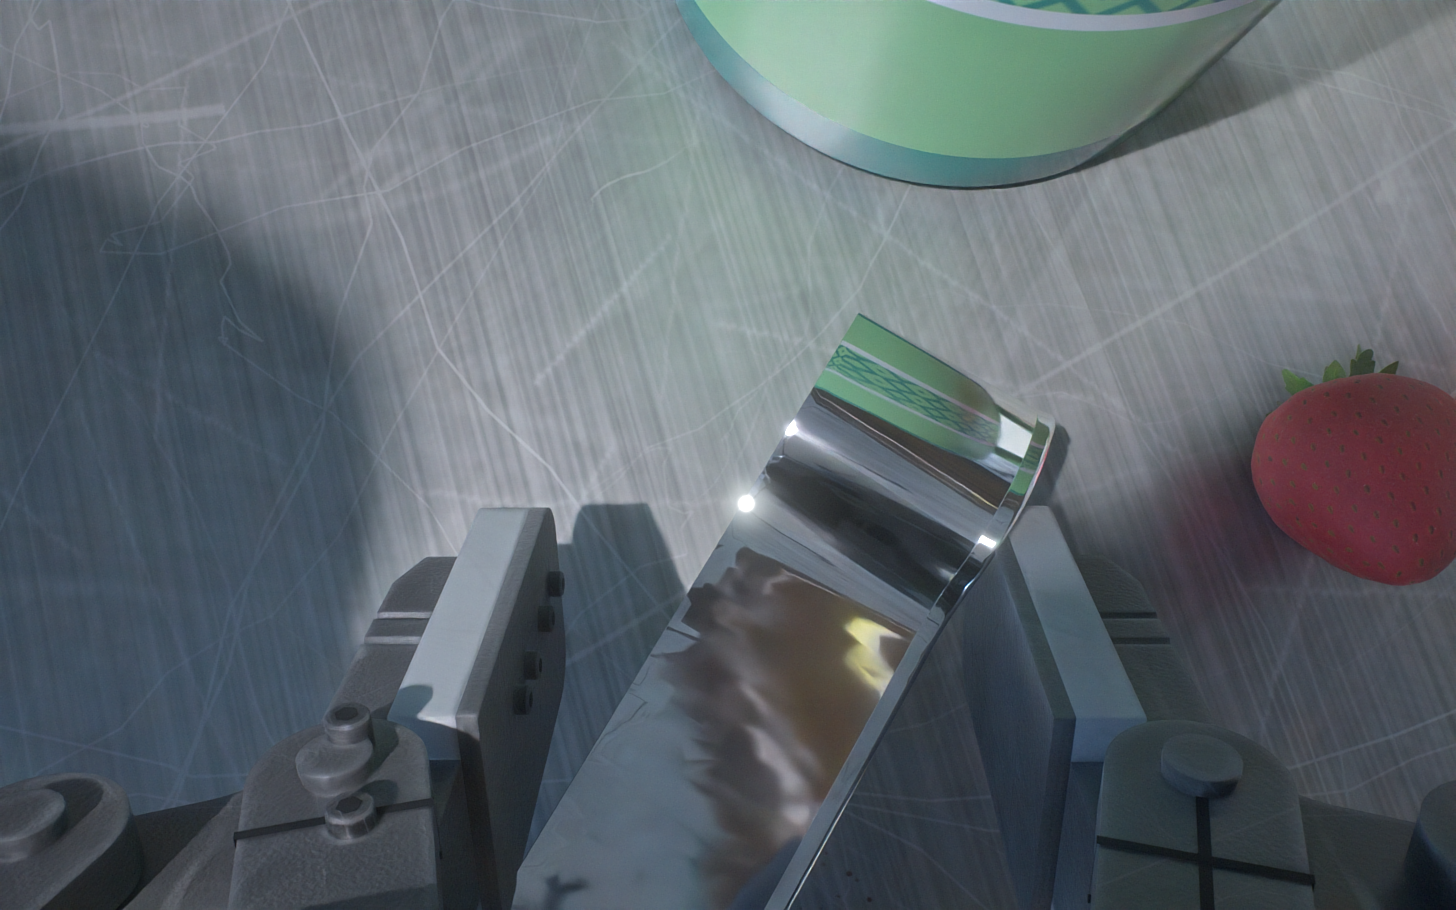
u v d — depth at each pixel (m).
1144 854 0.076
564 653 0.132
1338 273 0.166
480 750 0.093
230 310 0.151
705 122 0.163
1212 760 0.082
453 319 0.153
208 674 0.140
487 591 0.108
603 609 0.146
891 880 0.142
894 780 0.145
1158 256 0.164
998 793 0.112
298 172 0.156
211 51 0.158
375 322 0.152
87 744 0.138
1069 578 0.108
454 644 0.100
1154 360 0.161
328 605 0.144
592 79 0.162
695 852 0.109
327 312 0.152
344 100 0.158
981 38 0.125
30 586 0.141
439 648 0.100
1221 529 0.156
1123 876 0.075
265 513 0.145
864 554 0.116
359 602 0.144
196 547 0.144
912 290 0.160
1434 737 0.152
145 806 0.137
